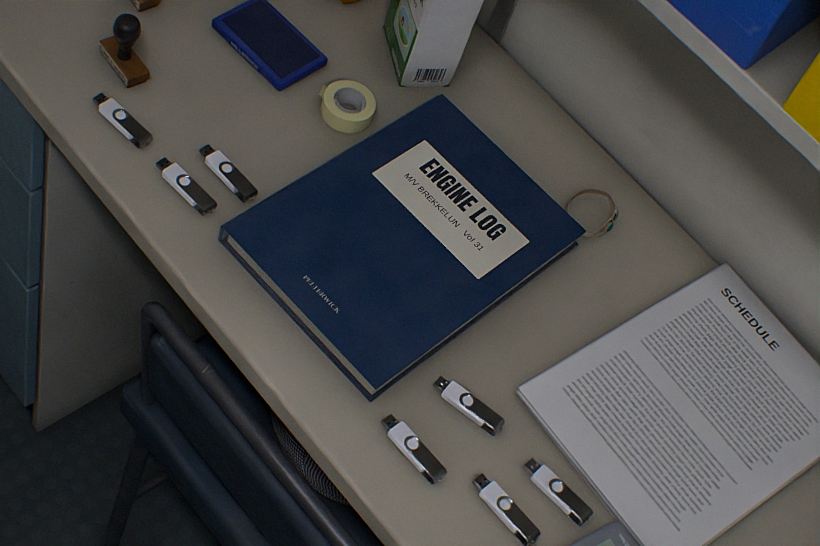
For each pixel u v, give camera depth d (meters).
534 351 1.294
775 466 1.278
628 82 1.400
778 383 1.335
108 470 1.921
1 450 1.897
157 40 1.396
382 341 1.226
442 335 1.246
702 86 1.327
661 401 1.288
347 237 1.282
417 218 1.316
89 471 1.913
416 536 1.155
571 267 1.363
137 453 1.558
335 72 1.432
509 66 1.502
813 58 0.927
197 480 1.426
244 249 1.246
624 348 1.312
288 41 1.423
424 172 1.351
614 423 1.260
